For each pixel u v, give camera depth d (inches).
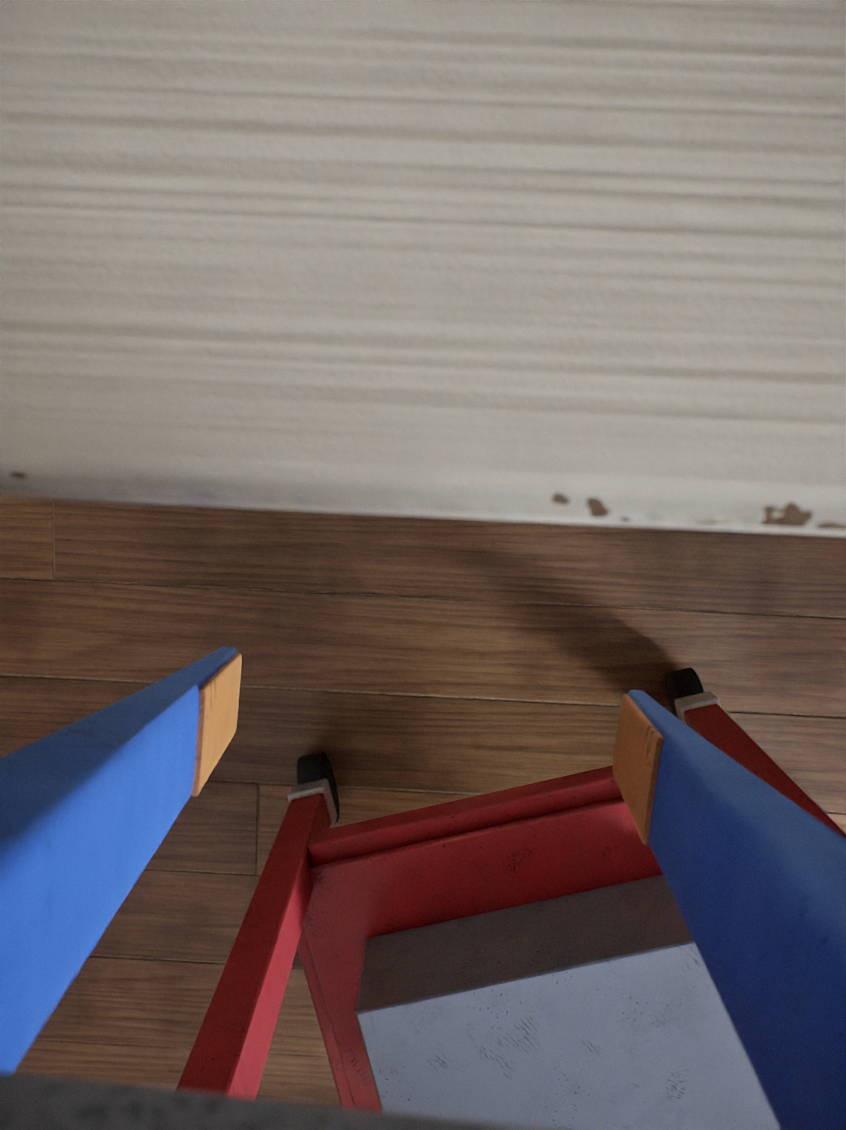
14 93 3.29
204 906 39.94
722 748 30.42
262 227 3.33
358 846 30.90
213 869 39.70
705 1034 26.60
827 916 3.90
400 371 3.39
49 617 38.37
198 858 39.65
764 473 3.41
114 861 4.92
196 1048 21.25
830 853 4.51
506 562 37.61
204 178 3.31
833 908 3.93
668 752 6.30
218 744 7.10
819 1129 3.64
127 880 5.21
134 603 38.21
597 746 38.56
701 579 37.51
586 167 3.28
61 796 4.28
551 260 3.32
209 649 38.39
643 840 6.56
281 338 3.38
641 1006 26.53
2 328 3.40
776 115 3.24
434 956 28.63
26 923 3.81
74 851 4.29
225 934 40.09
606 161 3.27
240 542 37.76
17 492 3.63
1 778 4.37
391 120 3.27
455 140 3.28
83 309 3.39
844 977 3.59
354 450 3.43
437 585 37.80
